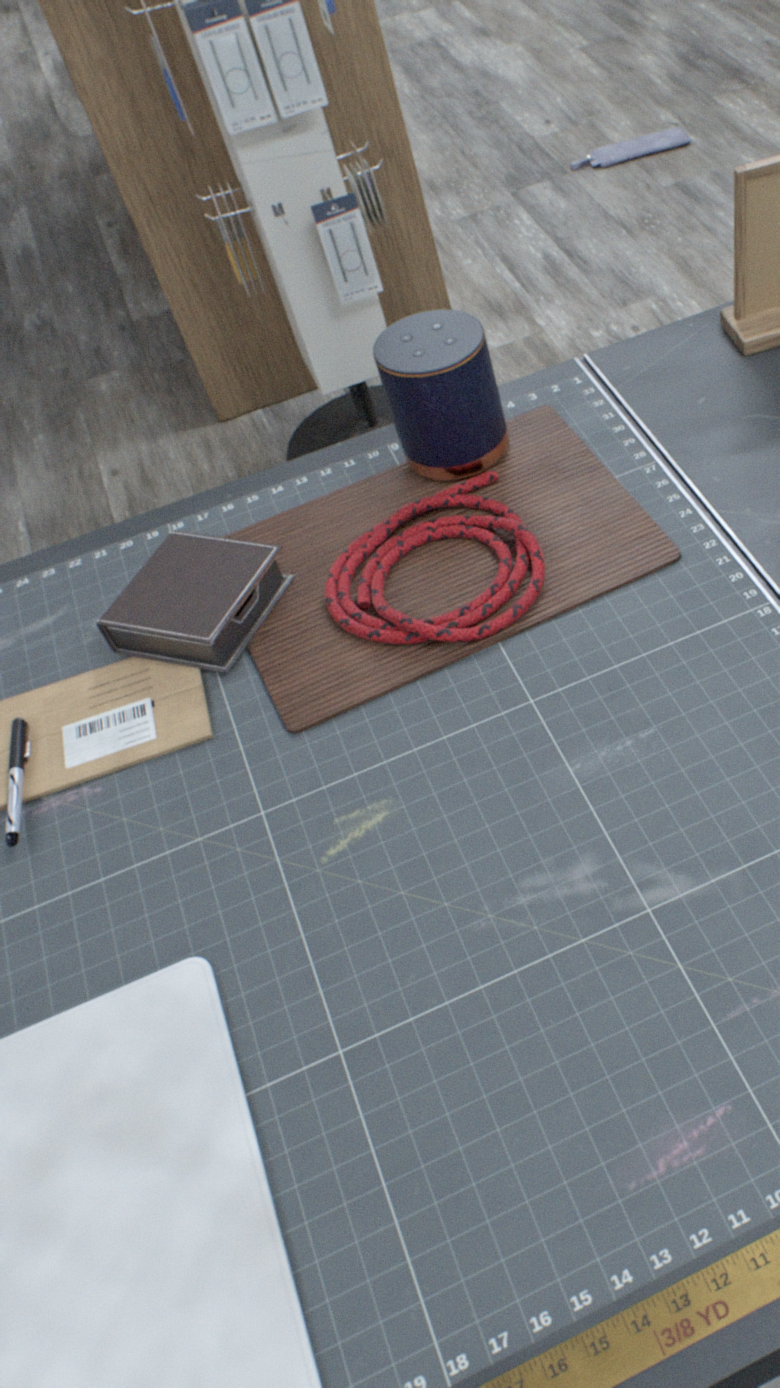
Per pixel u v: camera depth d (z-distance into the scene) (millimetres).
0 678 1151
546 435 1288
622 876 933
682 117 3807
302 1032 878
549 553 1169
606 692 1054
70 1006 914
